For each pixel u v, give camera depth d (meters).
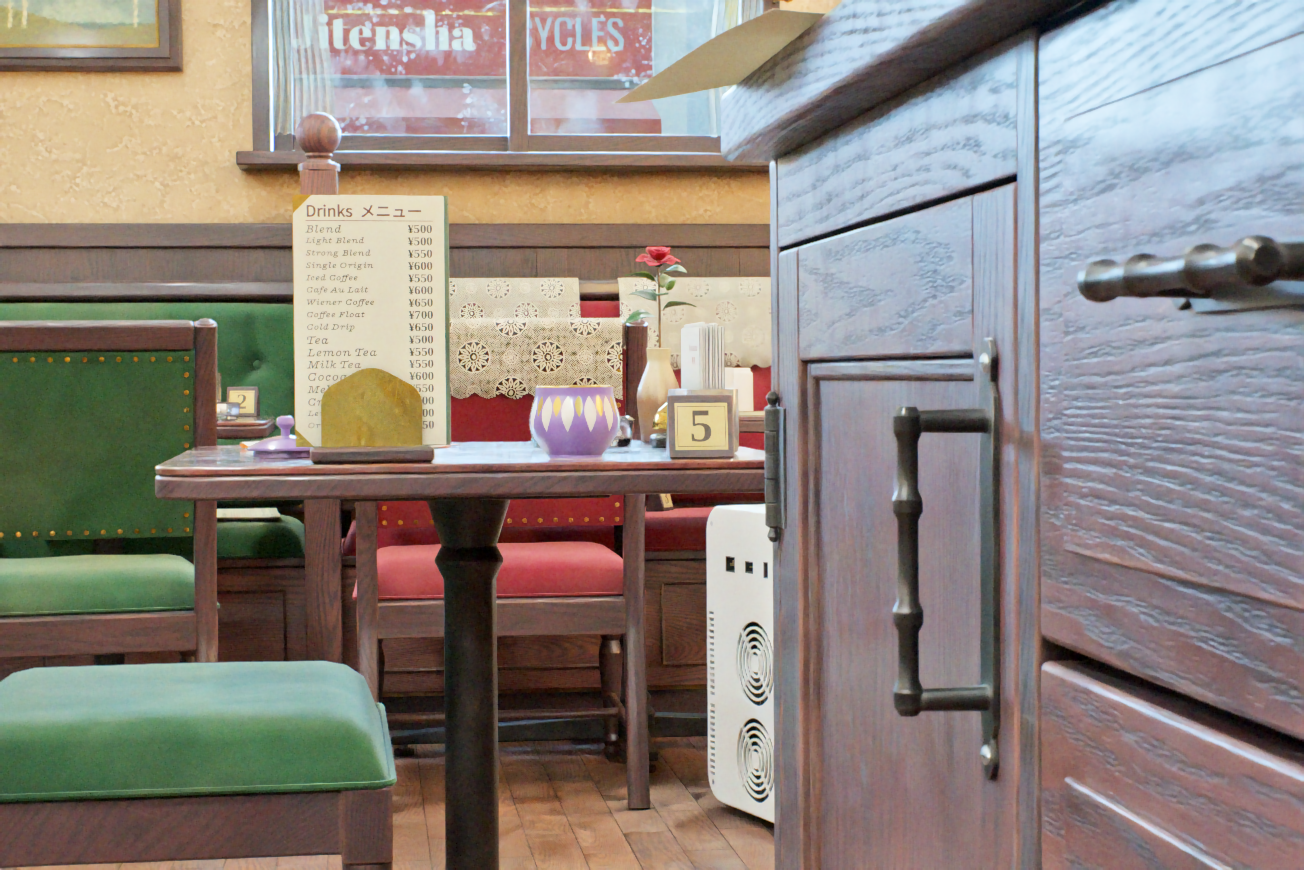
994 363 0.718
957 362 0.783
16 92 4.832
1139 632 0.589
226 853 1.973
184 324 3.380
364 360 1.969
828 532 1.025
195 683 2.217
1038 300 0.678
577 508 3.623
